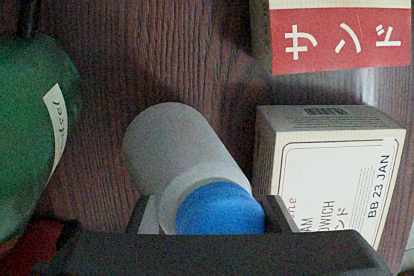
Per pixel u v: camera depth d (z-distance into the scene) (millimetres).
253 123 297
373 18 221
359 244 111
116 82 271
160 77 274
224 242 114
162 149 195
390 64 234
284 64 226
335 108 292
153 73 272
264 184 274
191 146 189
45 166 173
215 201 153
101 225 312
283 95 291
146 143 209
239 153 304
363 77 295
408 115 313
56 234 285
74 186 296
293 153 248
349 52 228
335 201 267
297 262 104
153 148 200
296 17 216
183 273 99
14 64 171
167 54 269
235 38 271
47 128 177
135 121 235
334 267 101
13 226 142
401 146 259
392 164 263
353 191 267
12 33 215
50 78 200
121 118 281
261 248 111
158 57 269
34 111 165
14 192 137
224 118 292
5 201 132
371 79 296
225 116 292
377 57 231
